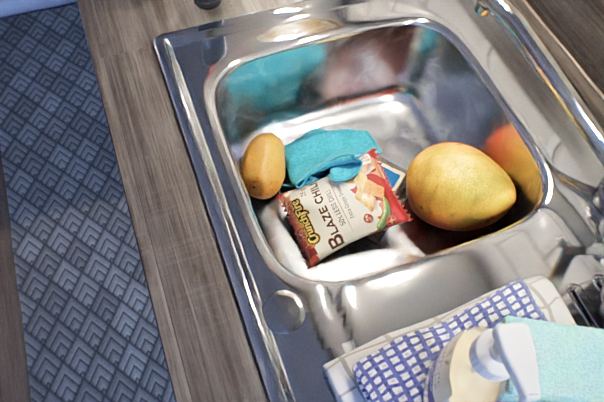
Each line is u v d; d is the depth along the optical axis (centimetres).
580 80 72.2
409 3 79.3
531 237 61.7
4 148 173.1
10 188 165.9
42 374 139.0
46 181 167.7
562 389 45.0
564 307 55.3
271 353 53.3
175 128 67.0
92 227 160.3
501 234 62.0
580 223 62.2
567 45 74.1
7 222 161.1
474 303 55.3
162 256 58.6
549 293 55.9
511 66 73.6
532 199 67.2
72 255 155.8
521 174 70.0
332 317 56.1
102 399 136.7
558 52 74.6
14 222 160.2
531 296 53.8
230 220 61.1
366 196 72.6
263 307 56.2
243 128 83.4
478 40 75.9
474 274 59.4
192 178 63.5
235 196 62.8
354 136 81.4
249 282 57.2
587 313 56.8
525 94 71.2
